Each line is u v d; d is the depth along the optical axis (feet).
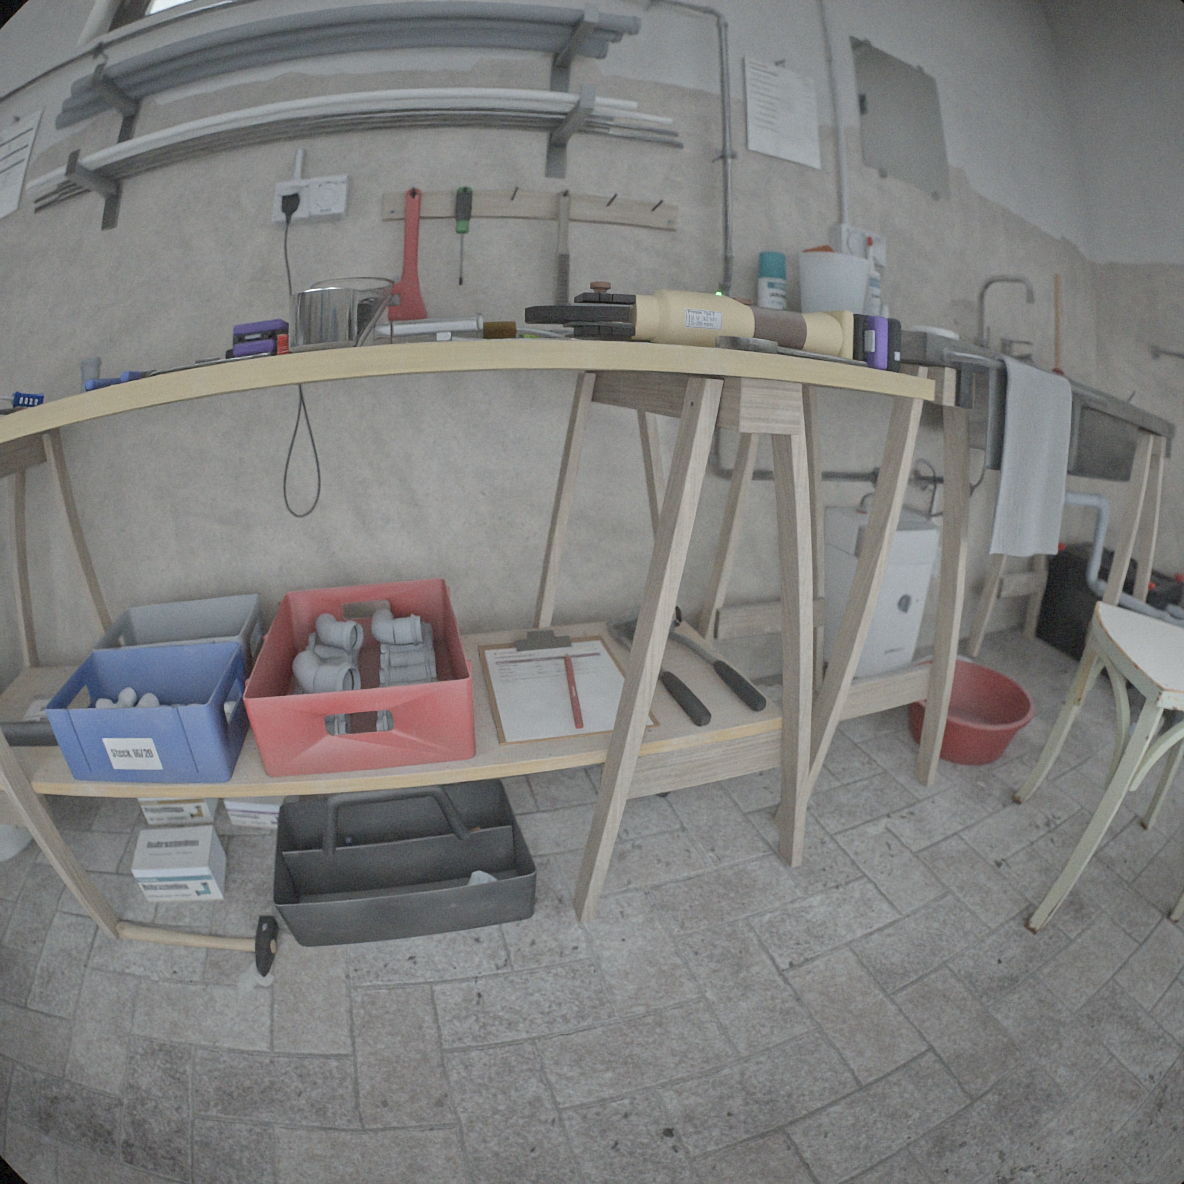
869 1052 1.963
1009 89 4.124
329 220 3.227
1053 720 4.495
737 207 3.983
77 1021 1.482
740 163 3.856
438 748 2.541
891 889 2.955
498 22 2.585
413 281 3.379
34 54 1.361
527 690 3.194
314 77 2.739
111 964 1.927
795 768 2.940
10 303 2.428
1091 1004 1.790
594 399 3.674
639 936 2.773
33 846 2.446
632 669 2.543
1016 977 2.150
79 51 1.671
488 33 2.782
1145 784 3.377
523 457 4.194
